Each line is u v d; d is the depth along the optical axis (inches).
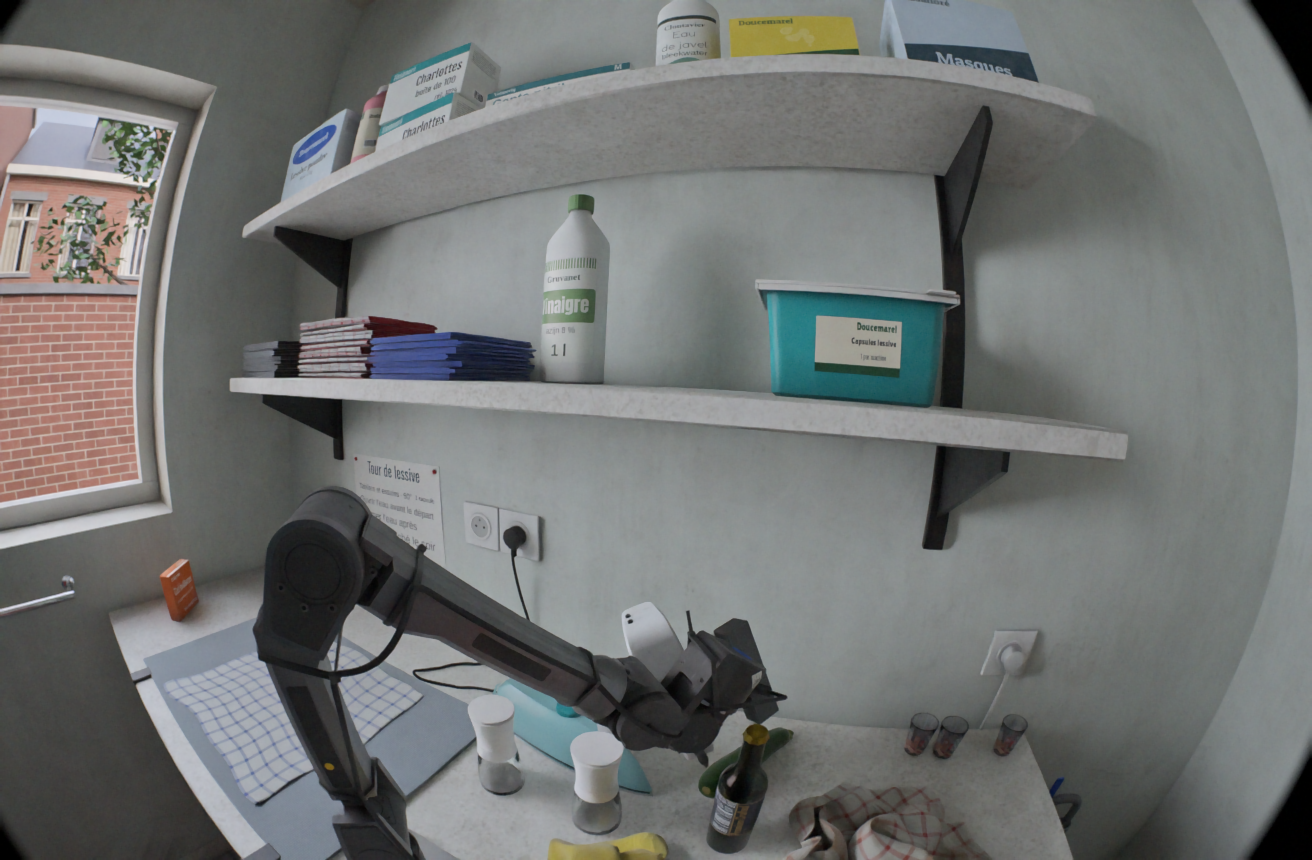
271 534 41.06
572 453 30.07
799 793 18.93
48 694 10.98
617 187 27.42
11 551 11.00
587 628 30.94
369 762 10.89
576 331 22.94
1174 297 14.43
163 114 22.82
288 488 43.44
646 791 19.41
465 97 24.34
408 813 15.85
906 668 23.33
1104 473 17.96
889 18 14.44
